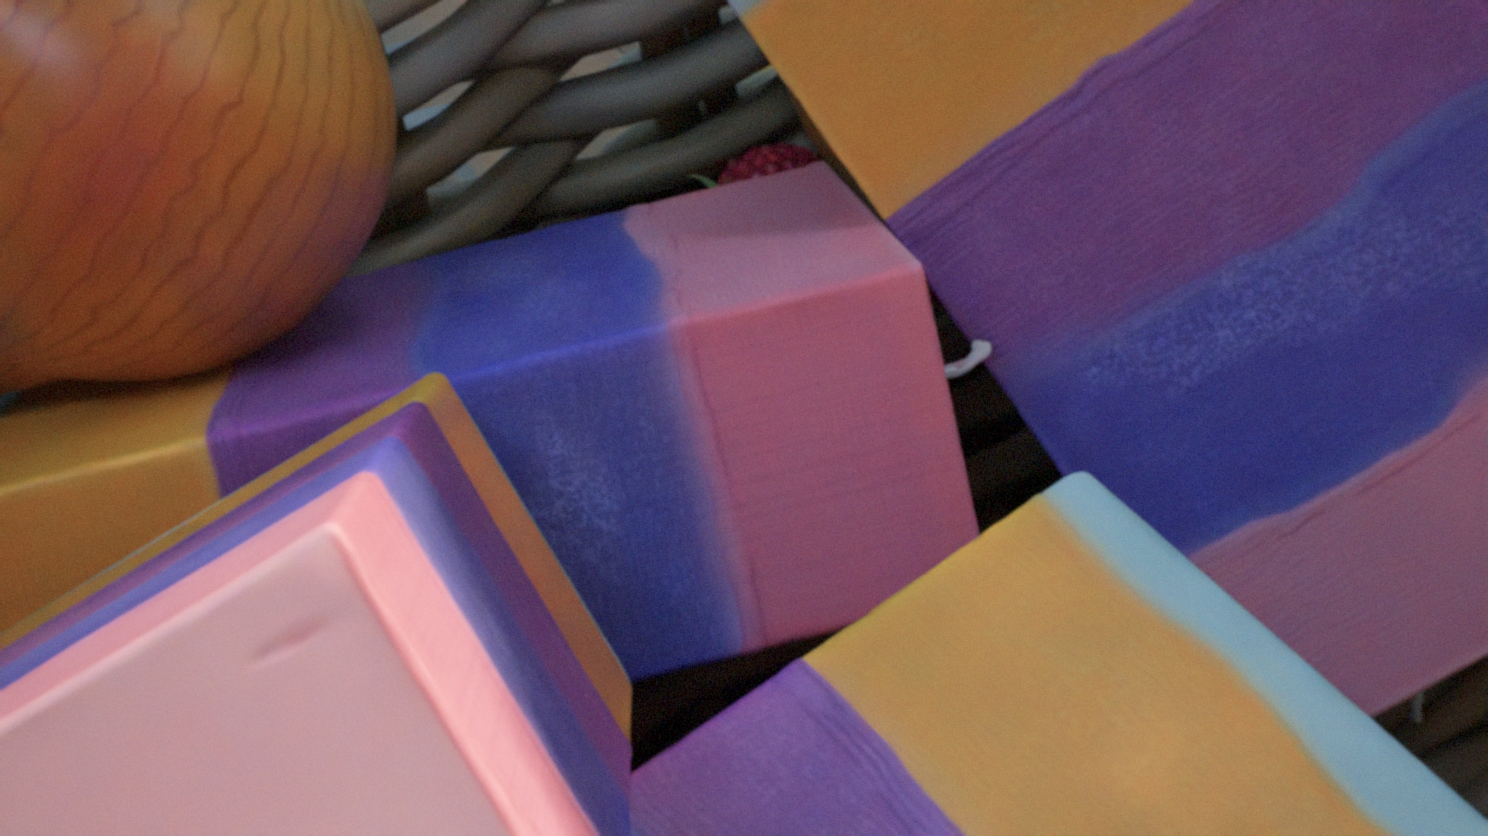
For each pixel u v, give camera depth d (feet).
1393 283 1.344
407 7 1.661
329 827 0.829
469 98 1.755
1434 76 1.303
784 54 1.444
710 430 1.354
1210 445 1.412
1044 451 1.698
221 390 1.414
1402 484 1.374
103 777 0.825
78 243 1.331
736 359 1.348
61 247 1.332
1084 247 1.407
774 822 1.125
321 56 1.372
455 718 0.830
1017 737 1.138
